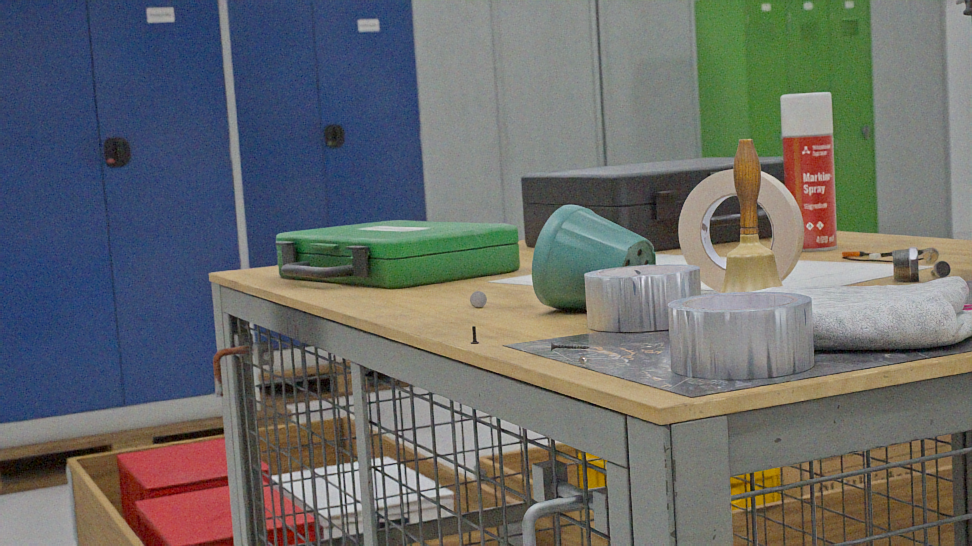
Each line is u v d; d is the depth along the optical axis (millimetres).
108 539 3285
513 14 8528
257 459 2089
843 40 8262
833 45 8234
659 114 9002
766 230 2012
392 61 6323
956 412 1034
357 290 1701
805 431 978
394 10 6310
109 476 3861
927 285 1193
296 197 6181
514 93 8567
